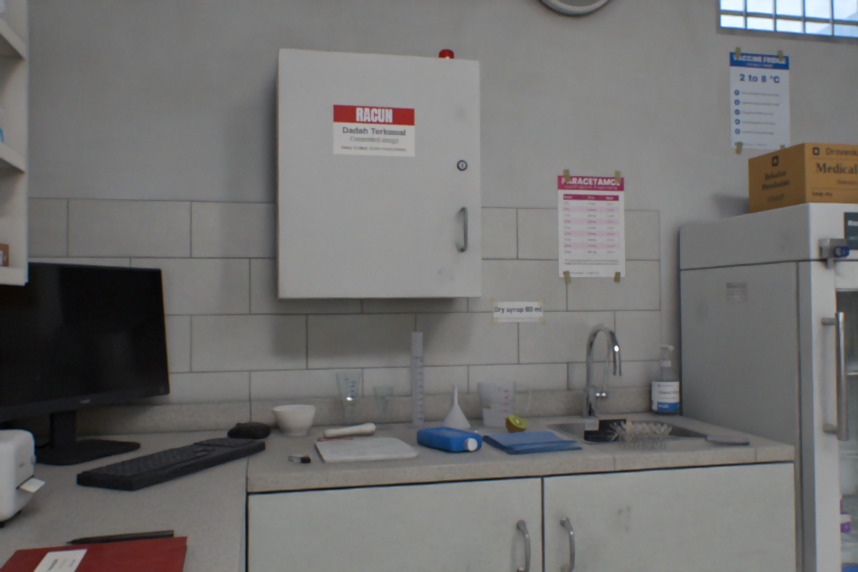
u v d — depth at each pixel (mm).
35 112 1938
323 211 1838
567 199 2244
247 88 2053
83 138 1961
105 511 1220
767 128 2396
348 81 1859
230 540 1066
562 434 1896
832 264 1740
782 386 1832
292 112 1828
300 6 2090
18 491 1149
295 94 1831
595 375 2250
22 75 1364
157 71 2004
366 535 1513
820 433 1730
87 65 1967
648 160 2305
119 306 1806
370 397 2097
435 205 1899
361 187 1860
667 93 2325
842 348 1678
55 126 1947
